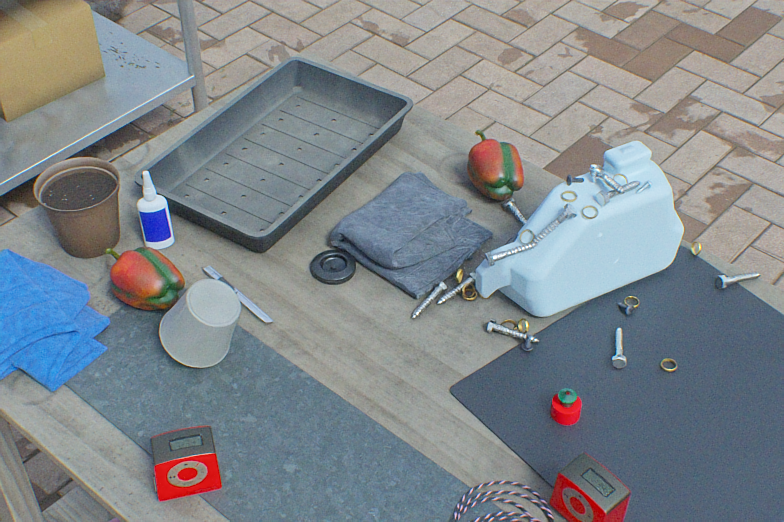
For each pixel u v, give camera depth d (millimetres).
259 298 1522
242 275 1554
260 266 1567
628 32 3478
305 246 1595
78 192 1562
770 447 1329
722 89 3253
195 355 1402
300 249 1590
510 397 1389
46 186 1565
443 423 1364
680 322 1476
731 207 2881
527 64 3365
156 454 1250
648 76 3305
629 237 1456
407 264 1532
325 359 1441
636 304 1500
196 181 1699
